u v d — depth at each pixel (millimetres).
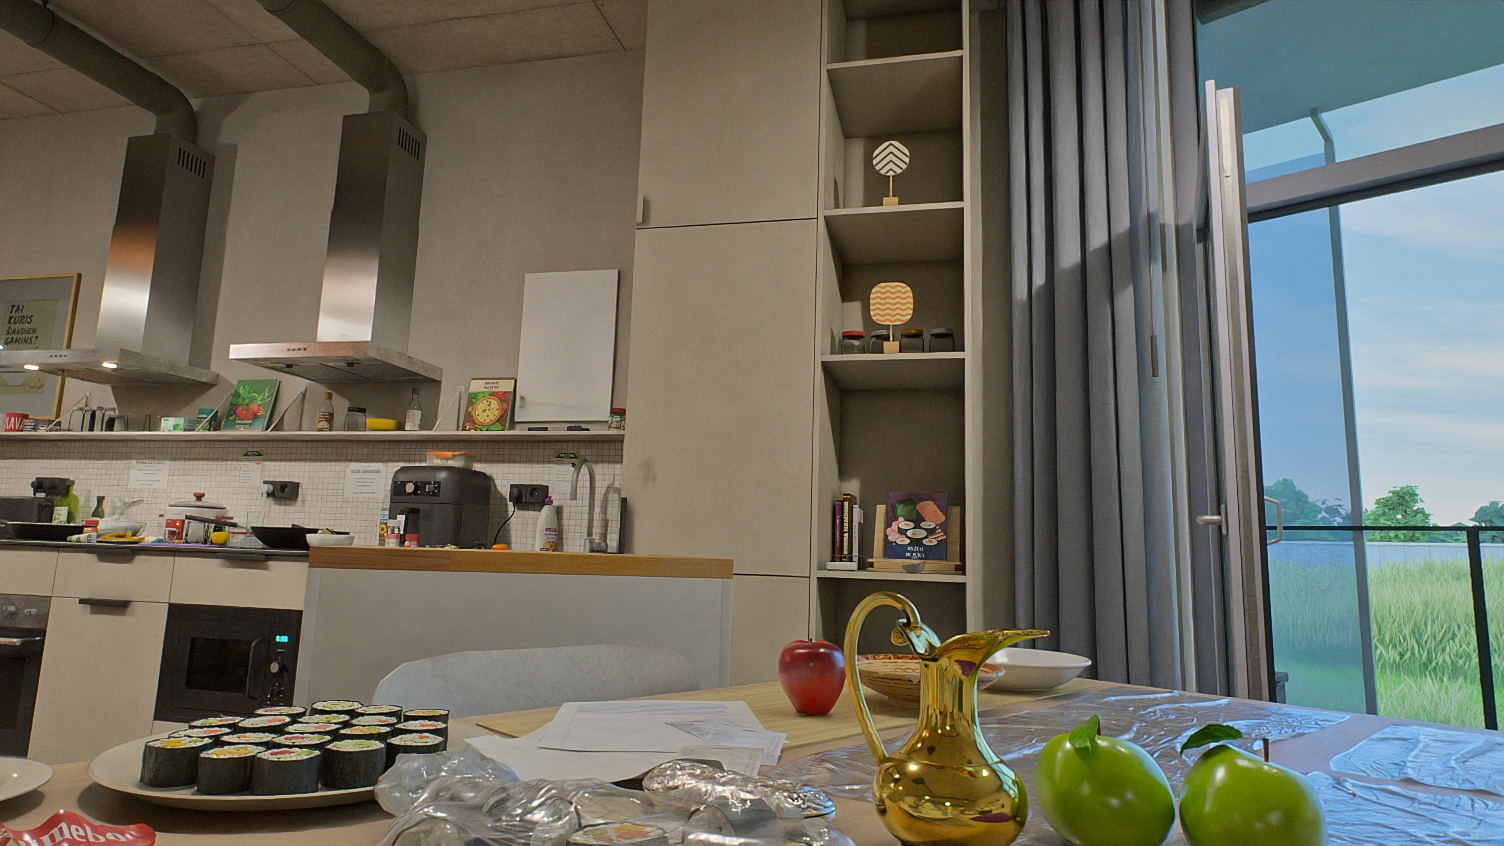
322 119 3959
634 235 3495
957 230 2771
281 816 570
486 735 755
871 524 2975
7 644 3157
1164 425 2522
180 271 3878
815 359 2618
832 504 2851
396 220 3587
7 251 4288
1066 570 2622
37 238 4255
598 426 3400
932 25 3212
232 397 3781
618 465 3346
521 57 3713
